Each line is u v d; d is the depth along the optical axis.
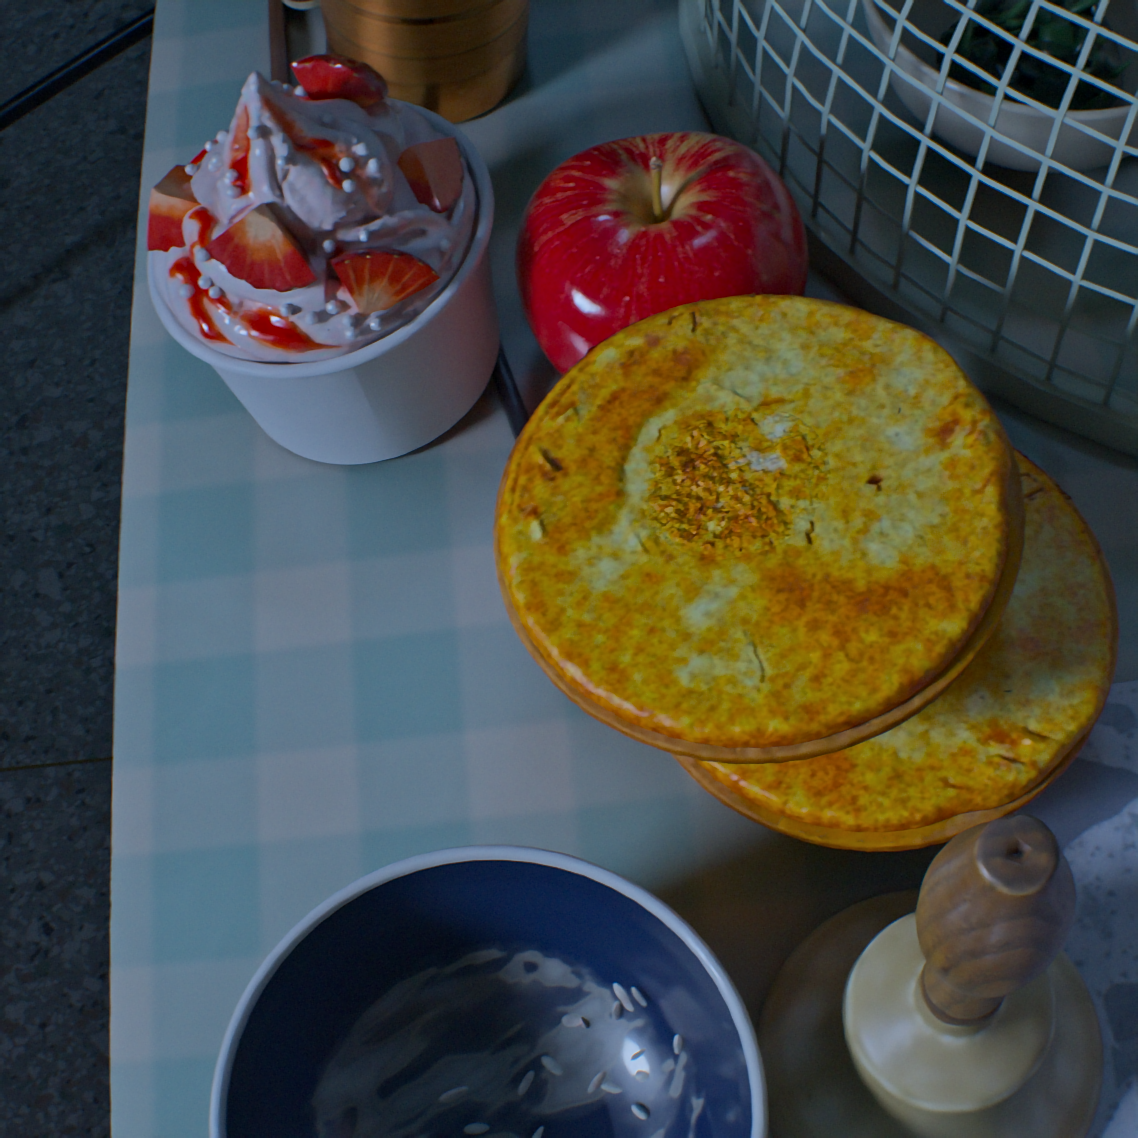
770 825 0.377
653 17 0.550
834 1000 0.357
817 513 0.364
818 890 0.404
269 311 0.411
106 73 1.616
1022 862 0.240
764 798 0.375
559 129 0.527
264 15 0.565
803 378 0.380
